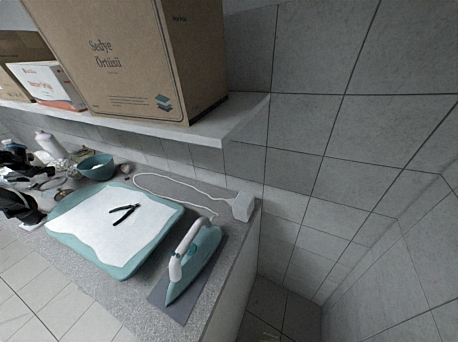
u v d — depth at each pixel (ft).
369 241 2.328
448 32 1.150
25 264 5.479
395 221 1.996
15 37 1.998
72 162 4.188
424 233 1.575
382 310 1.901
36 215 2.683
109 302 1.825
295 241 3.058
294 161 2.136
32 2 1.161
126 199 2.642
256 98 1.669
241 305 3.393
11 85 2.113
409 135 1.502
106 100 1.433
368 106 1.502
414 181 1.687
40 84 1.785
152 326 1.640
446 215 1.420
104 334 3.981
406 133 1.502
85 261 2.195
